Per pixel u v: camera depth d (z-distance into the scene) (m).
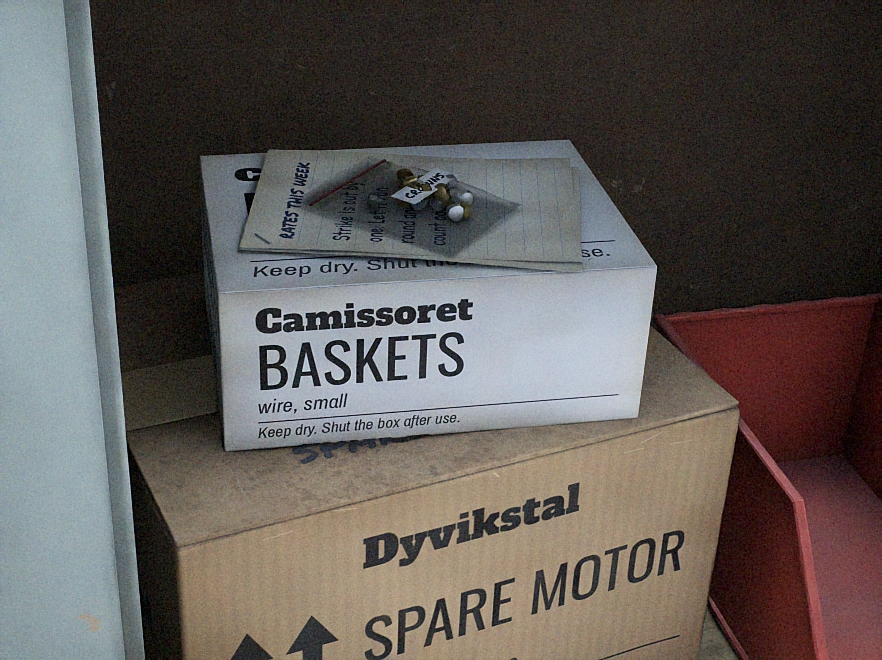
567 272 0.625
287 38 0.841
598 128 0.943
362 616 0.645
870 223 1.062
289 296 0.603
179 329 0.726
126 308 0.741
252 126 0.861
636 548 0.704
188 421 0.657
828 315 0.878
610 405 0.665
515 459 0.642
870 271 1.085
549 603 0.695
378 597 0.644
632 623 0.731
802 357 0.890
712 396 0.691
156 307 0.743
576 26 0.901
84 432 0.270
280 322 0.609
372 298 0.612
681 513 0.706
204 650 0.614
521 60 0.899
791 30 0.955
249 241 0.631
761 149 0.995
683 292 1.035
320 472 0.627
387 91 0.879
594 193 0.693
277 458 0.635
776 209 1.026
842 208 1.046
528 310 0.630
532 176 0.699
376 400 0.638
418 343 0.627
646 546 0.707
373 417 0.642
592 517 0.680
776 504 0.722
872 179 1.042
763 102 0.976
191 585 0.593
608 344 0.648
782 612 0.727
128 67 0.818
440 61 0.881
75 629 0.292
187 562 0.587
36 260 0.250
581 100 0.928
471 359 0.637
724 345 0.870
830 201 1.039
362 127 0.886
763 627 0.750
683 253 1.017
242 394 0.623
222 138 0.859
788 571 0.716
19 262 0.249
